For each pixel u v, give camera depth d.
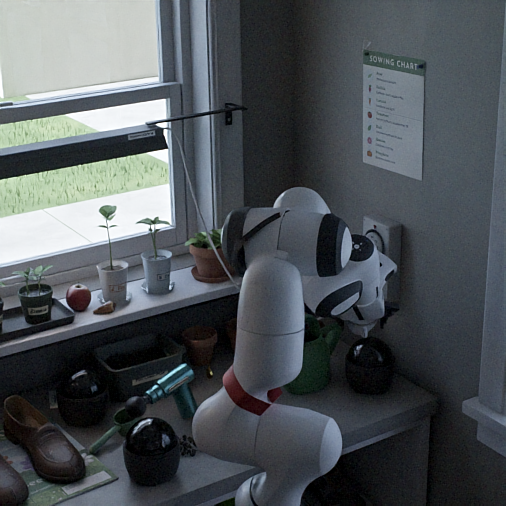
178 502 2.156
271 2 2.662
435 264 2.446
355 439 2.391
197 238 2.685
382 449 2.720
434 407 2.508
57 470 2.187
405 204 2.492
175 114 2.713
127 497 2.149
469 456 2.490
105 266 2.551
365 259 2.068
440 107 2.318
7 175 2.259
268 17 2.671
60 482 2.197
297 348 1.685
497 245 2.235
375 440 2.466
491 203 2.248
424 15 2.299
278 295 1.649
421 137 2.389
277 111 2.773
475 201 2.288
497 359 2.317
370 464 2.782
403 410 2.457
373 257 2.080
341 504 2.729
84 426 2.405
